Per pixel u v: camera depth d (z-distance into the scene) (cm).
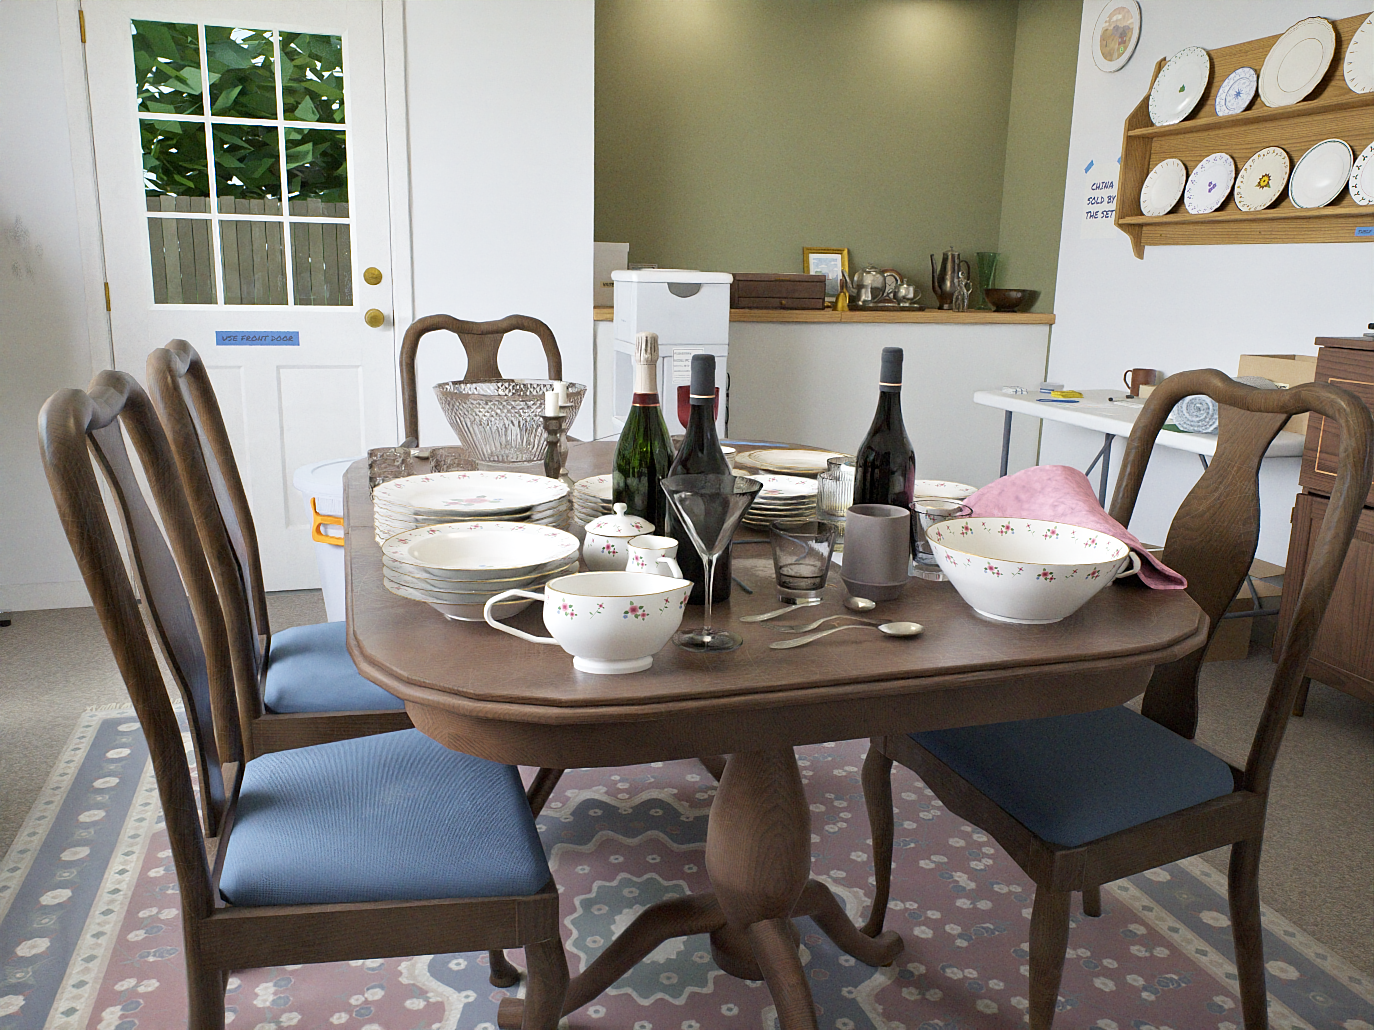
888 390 146.1
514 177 376.9
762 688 106.8
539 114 374.8
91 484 106.6
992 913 201.2
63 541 359.6
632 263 435.9
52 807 231.6
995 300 456.2
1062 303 446.7
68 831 222.1
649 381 143.9
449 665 109.7
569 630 105.9
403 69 357.4
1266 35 343.7
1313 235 327.9
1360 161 309.0
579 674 108.1
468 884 124.9
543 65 371.7
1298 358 329.4
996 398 383.8
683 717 110.7
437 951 125.0
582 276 391.3
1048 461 460.4
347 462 339.7
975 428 455.8
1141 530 408.1
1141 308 402.8
